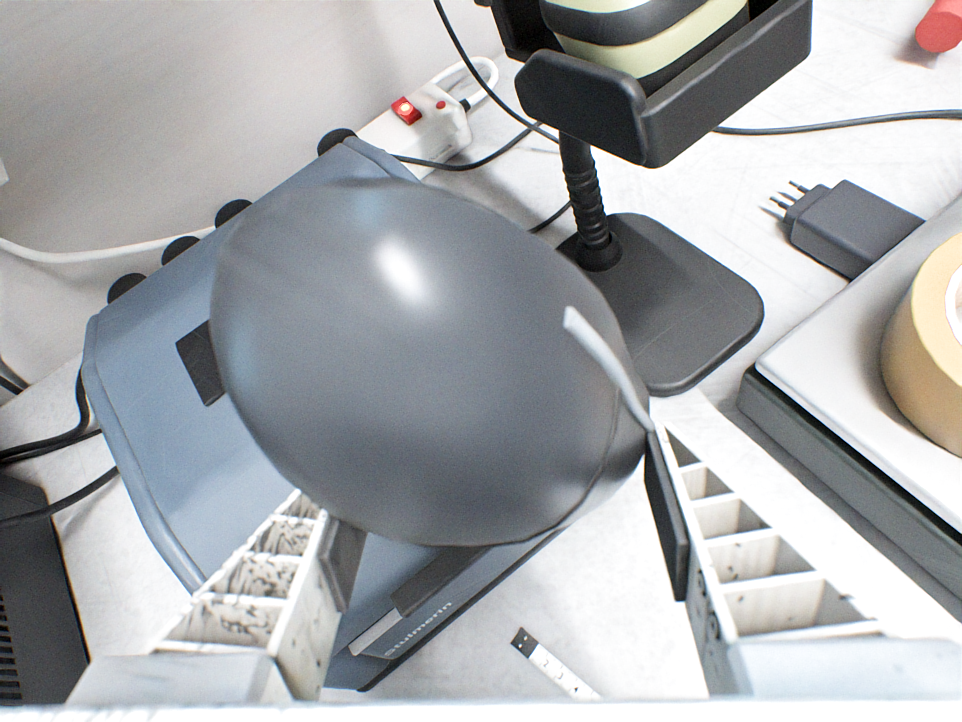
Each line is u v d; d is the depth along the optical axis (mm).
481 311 74
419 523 92
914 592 323
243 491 270
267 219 79
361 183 75
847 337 324
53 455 520
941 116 452
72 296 567
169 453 281
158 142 523
